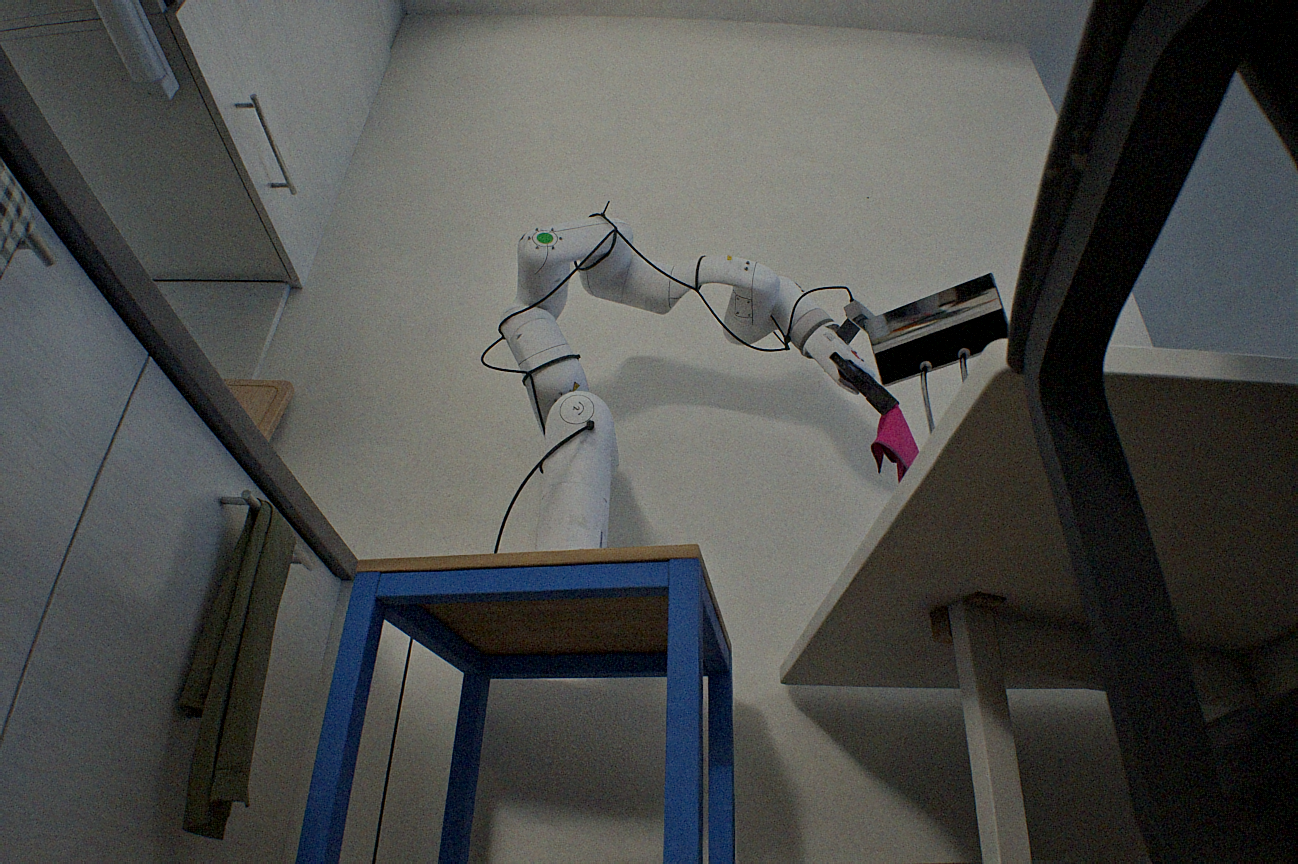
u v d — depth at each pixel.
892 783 1.120
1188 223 2.668
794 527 1.334
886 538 0.695
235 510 0.916
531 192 1.762
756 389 1.484
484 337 1.541
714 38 2.101
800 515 1.346
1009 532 0.676
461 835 0.992
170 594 0.782
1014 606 0.839
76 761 0.629
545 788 1.113
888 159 1.843
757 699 1.183
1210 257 2.802
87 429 0.645
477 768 1.058
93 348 0.648
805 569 1.295
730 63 2.038
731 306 1.276
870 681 1.129
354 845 1.065
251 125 1.332
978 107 1.967
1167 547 0.696
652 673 1.061
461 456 1.399
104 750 0.669
